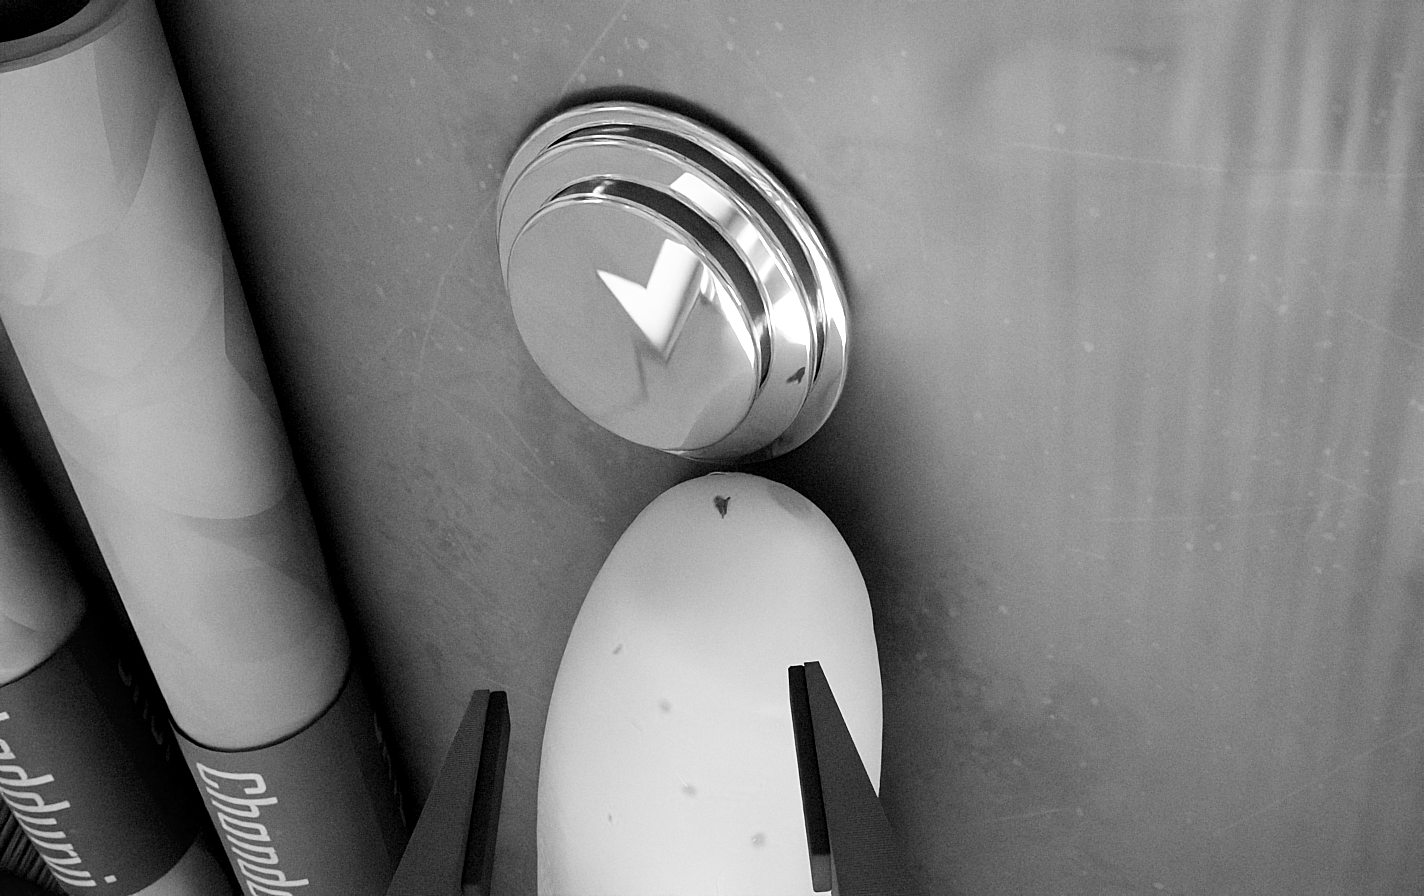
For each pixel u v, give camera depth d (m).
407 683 0.430
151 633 0.371
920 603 0.320
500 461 0.353
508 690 0.409
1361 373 0.244
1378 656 0.276
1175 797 0.321
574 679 0.297
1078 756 0.326
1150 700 0.307
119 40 0.289
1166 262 0.247
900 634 0.328
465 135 0.298
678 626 0.278
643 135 0.274
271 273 0.349
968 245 0.262
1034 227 0.254
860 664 0.292
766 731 0.280
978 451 0.288
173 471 0.338
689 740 0.280
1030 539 0.296
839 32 0.248
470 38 0.283
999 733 0.333
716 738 0.280
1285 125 0.225
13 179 0.291
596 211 0.276
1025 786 0.340
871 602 0.326
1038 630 0.309
